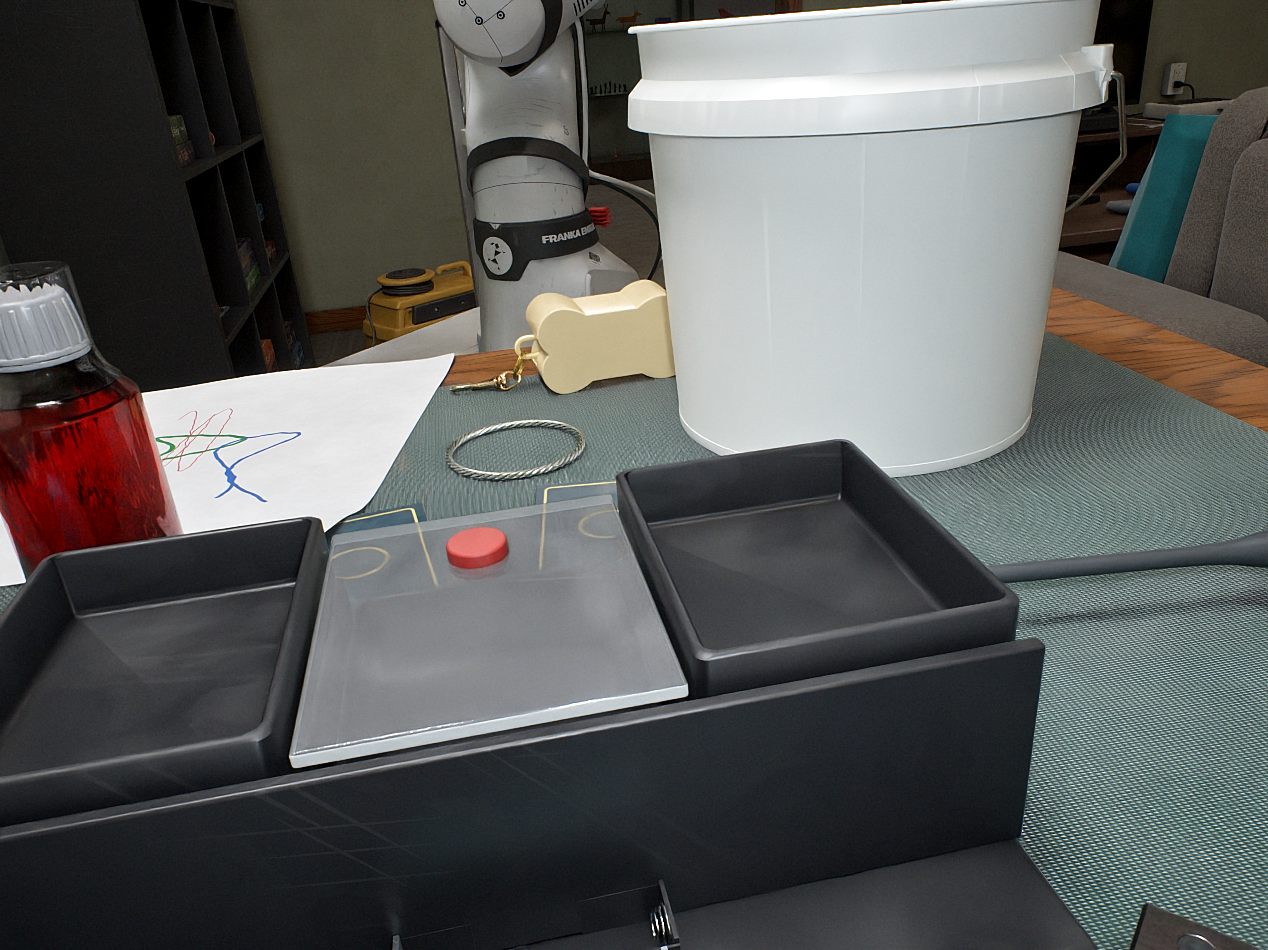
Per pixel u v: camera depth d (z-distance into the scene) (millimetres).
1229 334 1079
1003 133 369
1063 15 362
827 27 348
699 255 424
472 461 480
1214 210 1199
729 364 435
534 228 923
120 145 1881
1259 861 228
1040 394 508
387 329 2581
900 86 349
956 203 376
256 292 2533
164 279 1995
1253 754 259
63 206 1905
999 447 444
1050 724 276
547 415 531
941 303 394
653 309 555
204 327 2048
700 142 397
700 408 467
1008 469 429
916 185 370
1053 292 688
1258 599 325
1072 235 2214
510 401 556
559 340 547
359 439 517
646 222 5240
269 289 2738
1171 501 391
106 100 1847
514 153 890
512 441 500
